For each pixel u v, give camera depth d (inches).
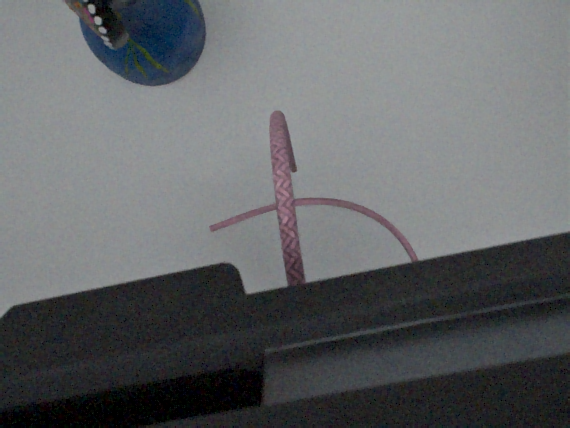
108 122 11.45
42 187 11.49
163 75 10.61
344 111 11.11
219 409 2.09
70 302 2.43
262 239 11.13
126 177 11.38
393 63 11.08
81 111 11.49
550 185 10.78
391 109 11.05
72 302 2.42
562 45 10.86
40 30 11.62
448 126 10.96
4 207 11.53
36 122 11.55
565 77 10.84
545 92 10.85
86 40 10.18
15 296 11.45
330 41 11.18
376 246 10.97
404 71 11.06
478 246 10.83
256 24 11.30
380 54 11.10
